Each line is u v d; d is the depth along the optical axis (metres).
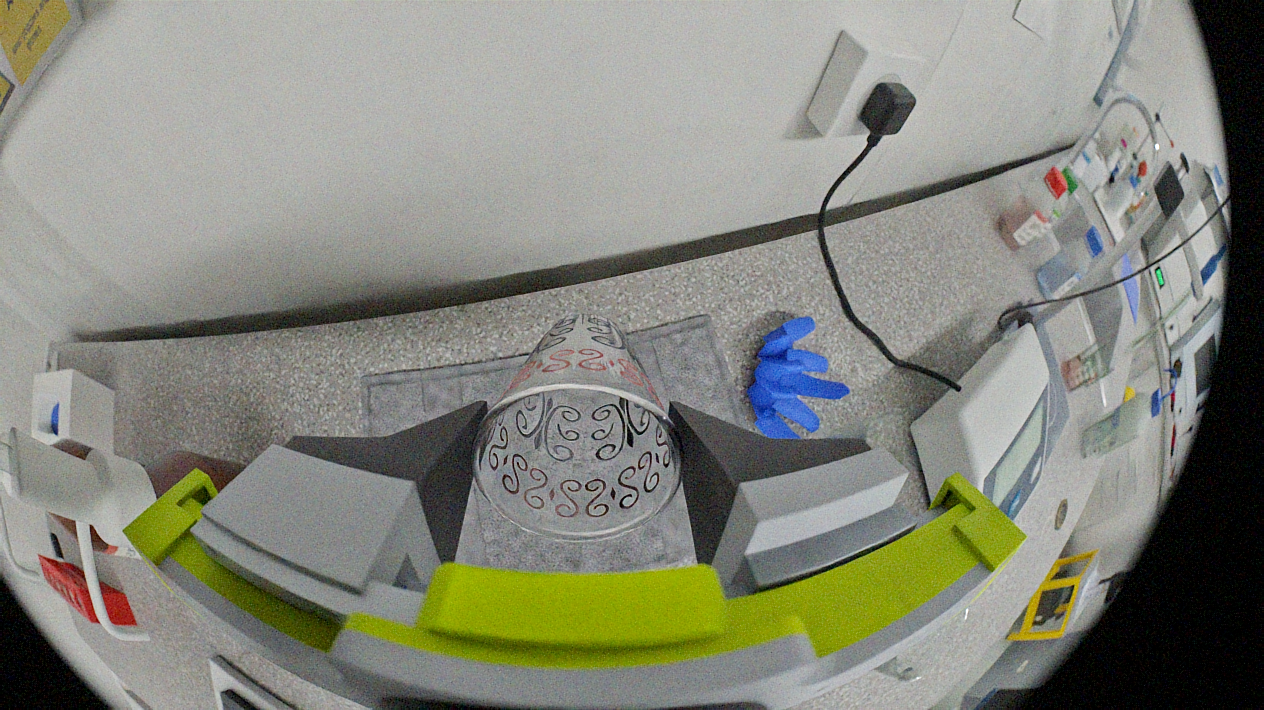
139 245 0.218
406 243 0.307
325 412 0.249
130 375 0.236
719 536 0.062
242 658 0.086
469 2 0.164
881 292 0.292
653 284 0.311
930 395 0.227
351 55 0.169
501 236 0.326
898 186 0.419
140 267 0.239
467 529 0.203
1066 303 0.153
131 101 0.128
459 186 0.267
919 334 0.263
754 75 0.232
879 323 0.275
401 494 0.057
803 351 0.251
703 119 0.259
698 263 0.321
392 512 0.052
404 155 0.233
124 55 0.105
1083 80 0.269
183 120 0.157
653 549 0.192
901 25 0.201
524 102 0.221
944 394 0.224
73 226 0.162
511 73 0.203
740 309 0.295
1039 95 0.298
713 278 0.312
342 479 0.057
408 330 0.292
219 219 0.230
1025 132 0.394
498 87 0.209
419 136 0.224
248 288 0.311
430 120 0.217
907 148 0.344
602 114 0.240
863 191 0.404
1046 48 0.206
